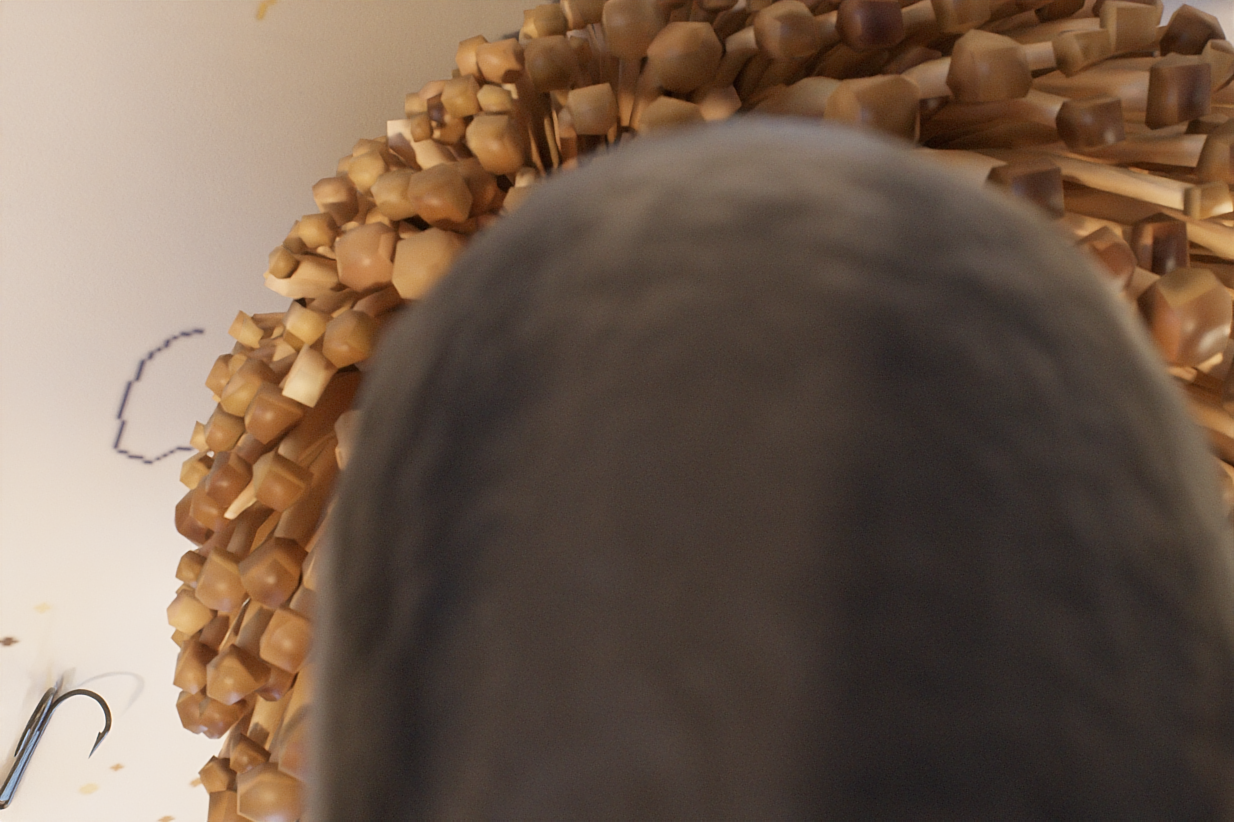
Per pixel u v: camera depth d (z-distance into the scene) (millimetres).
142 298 181
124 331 184
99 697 223
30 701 227
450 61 175
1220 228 113
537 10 123
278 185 178
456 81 119
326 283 137
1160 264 104
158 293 182
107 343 184
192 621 129
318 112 173
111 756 245
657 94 126
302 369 111
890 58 136
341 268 117
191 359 191
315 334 113
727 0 116
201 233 178
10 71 154
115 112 162
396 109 177
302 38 165
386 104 176
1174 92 105
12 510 197
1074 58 105
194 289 184
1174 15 126
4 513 197
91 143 164
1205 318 94
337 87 171
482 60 122
